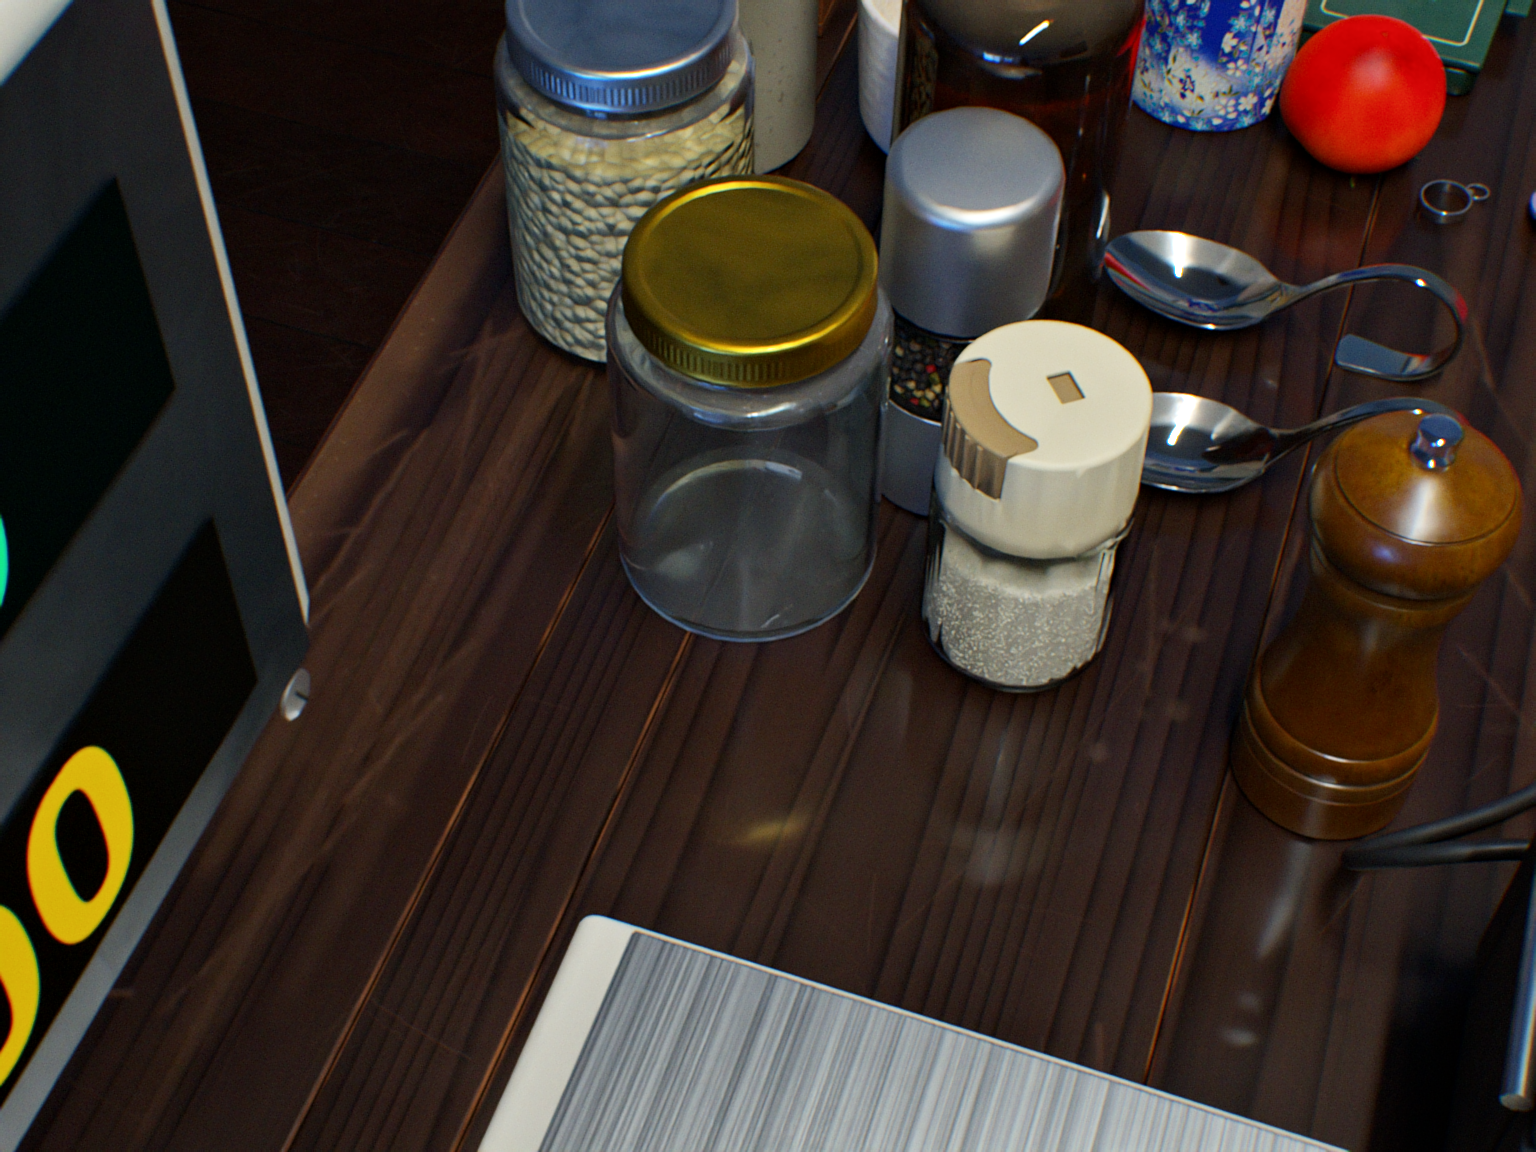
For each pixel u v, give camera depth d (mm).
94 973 216
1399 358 790
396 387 784
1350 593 597
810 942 652
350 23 2351
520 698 704
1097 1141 489
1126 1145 488
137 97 181
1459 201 843
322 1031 634
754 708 702
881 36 802
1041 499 629
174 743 218
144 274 189
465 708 701
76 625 194
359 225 2168
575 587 731
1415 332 802
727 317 630
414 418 775
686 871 666
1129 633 721
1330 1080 627
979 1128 490
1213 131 865
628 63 696
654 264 643
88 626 196
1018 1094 495
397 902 659
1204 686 708
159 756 215
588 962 537
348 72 2304
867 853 670
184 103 193
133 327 189
